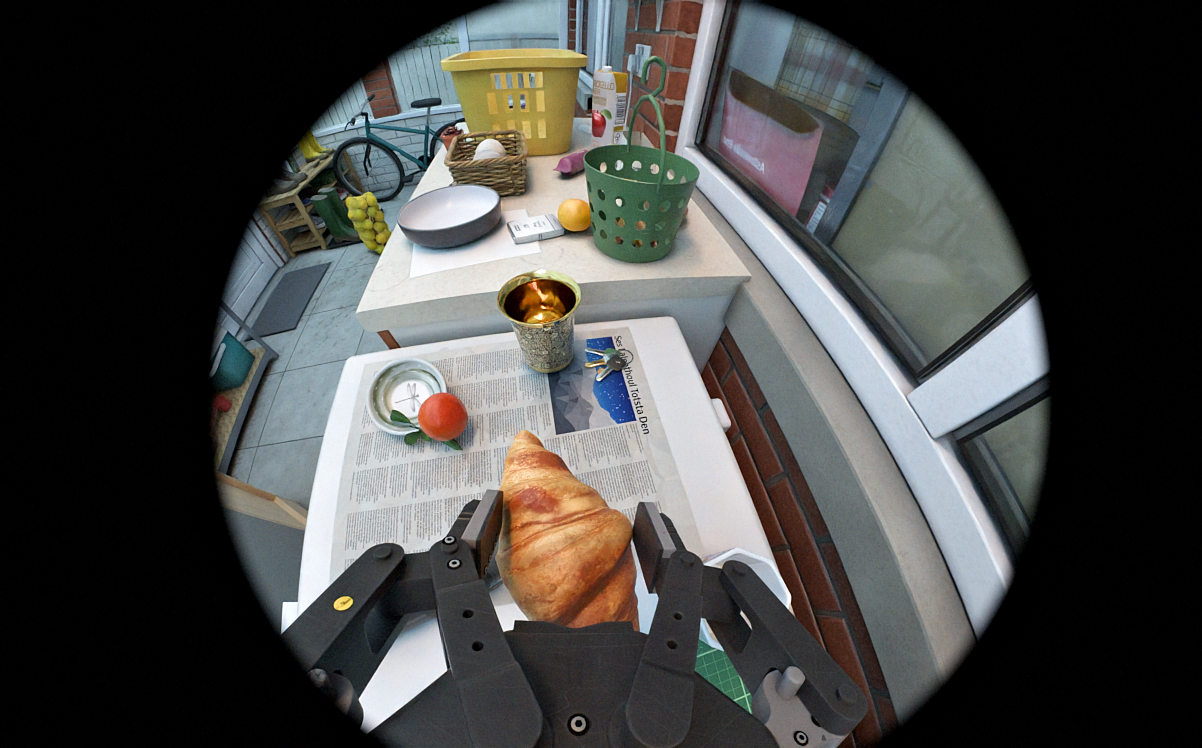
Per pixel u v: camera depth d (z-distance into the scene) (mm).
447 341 404
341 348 1360
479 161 444
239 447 1007
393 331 387
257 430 1065
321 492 275
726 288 477
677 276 437
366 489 286
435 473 307
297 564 698
